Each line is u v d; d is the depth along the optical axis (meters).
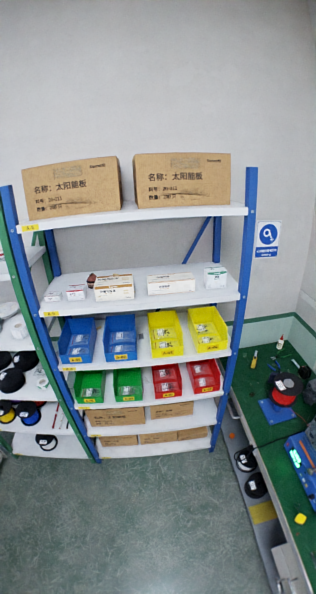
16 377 1.222
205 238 1.279
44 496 1.241
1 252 1.139
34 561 0.795
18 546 0.865
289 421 1.034
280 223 1.269
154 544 0.974
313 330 1.349
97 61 0.846
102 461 1.549
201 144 1.066
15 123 0.931
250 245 0.876
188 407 1.405
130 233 1.234
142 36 0.804
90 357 1.069
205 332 1.250
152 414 1.406
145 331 1.298
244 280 0.939
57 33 0.751
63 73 0.854
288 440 0.872
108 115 0.973
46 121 0.950
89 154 1.046
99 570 0.805
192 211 0.808
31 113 0.922
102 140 1.023
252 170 0.755
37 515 1.099
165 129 1.024
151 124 1.009
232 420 1.684
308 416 1.033
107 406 1.209
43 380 1.250
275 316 1.559
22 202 1.106
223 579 0.721
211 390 1.245
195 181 0.828
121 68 0.874
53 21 0.715
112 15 0.737
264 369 1.406
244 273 0.925
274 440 0.949
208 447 1.538
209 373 1.378
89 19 0.735
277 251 1.343
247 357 1.526
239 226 1.264
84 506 1.207
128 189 1.137
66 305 0.959
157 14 0.750
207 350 1.108
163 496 1.286
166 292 1.001
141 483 1.384
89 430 1.359
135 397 1.214
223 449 1.587
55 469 1.456
